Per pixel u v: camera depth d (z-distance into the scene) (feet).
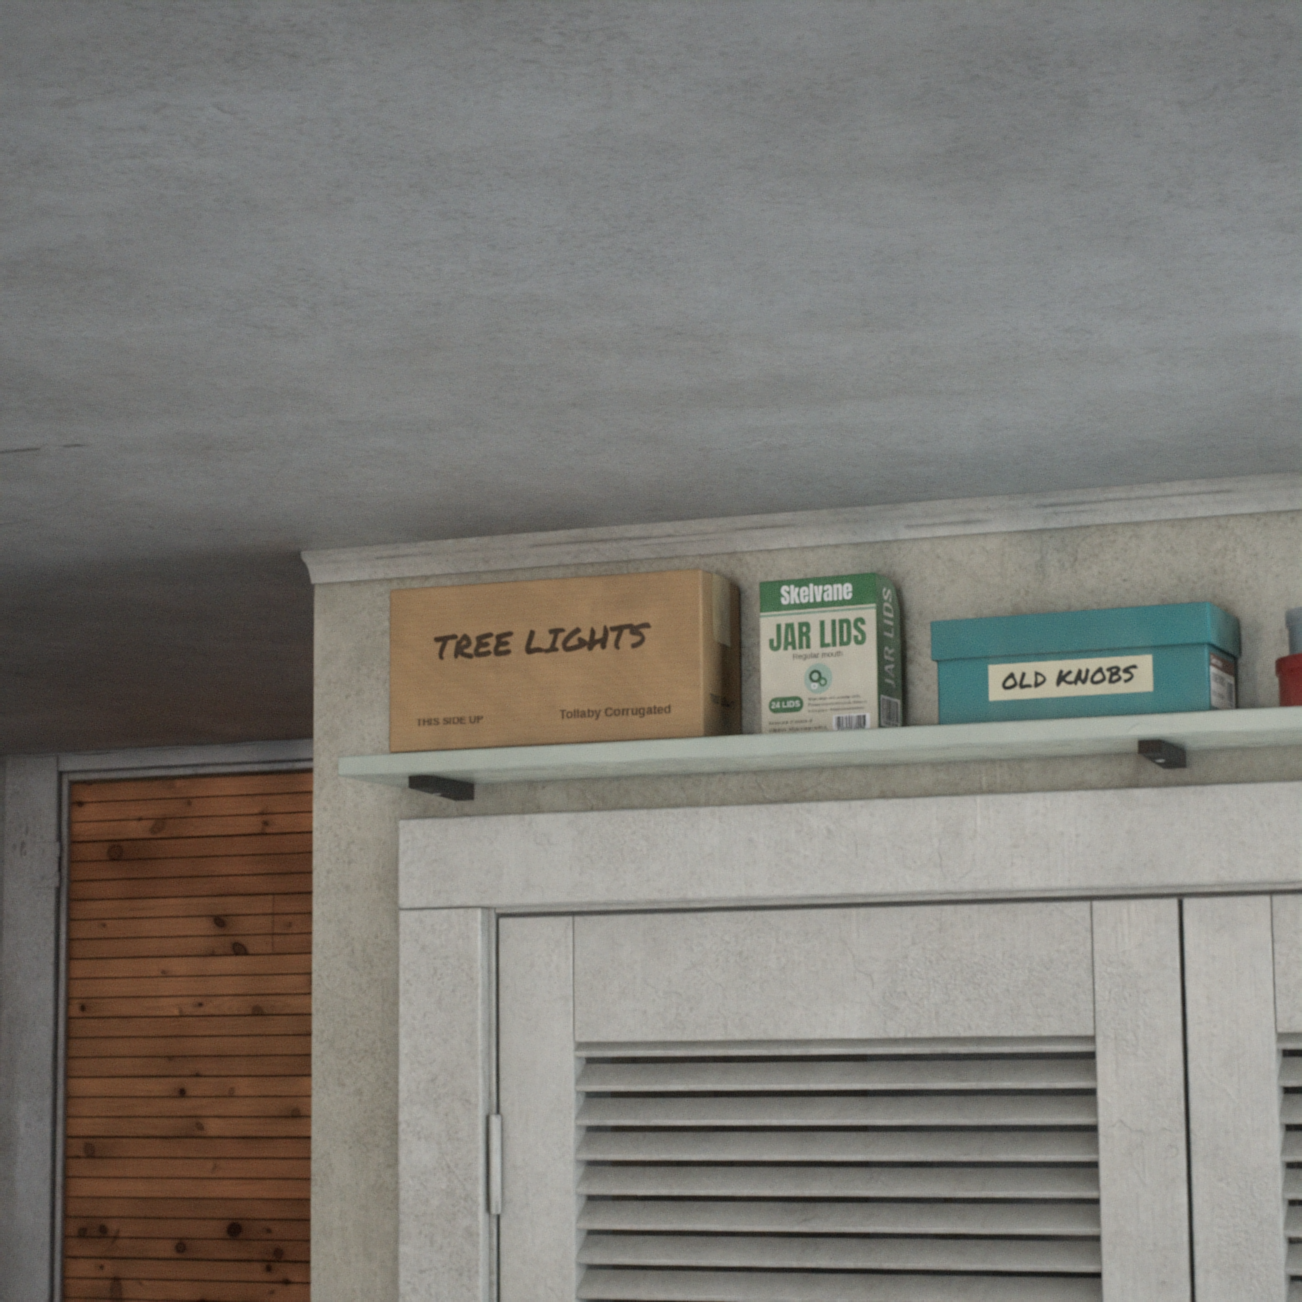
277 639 11.333
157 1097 14.940
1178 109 5.098
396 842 9.251
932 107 5.076
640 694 8.599
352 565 9.380
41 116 5.076
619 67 4.857
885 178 5.483
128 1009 15.061
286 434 7.657
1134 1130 8.304
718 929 8.833
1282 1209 8.140
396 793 9.272
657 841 8.857
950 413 7.484
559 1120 8.942
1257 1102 8.188
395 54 4.784
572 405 7.352
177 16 4.599
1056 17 4.641
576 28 4.672
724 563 8.963
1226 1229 8.176
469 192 5.547
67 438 7.679
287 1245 14.567
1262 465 8.177
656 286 6.233
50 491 8.382
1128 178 5.496
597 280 6.180
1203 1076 8.252
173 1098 14.903
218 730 14.379
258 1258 14.617
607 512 8.785
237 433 7.639
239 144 5.243
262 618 10.798
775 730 8.553
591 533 9.036
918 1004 8.579
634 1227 8.823
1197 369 7.028
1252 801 8.221
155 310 6.389
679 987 8.855
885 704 8.481
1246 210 5.710
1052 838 8.416
